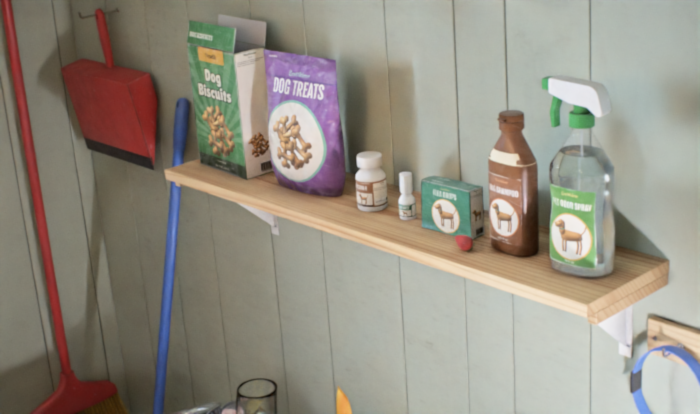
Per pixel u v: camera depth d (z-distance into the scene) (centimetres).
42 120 268.4
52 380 284.6
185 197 253.5
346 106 206.1
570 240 159.3
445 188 176.8
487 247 173.2
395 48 193.0
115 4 252.8
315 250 224.5
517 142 164.5
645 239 166.3
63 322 283.3
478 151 185.7
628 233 168.3
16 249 270.7
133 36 251.0
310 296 229.8
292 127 197.3
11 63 256.7
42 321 279.3
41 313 278.6
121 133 254.4
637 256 166.1
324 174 196.5
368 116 202.6
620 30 159.6
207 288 257.2
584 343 180.4
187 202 253.5
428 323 206.1
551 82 156.3
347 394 229.9
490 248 172.7
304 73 196.0
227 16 214.6
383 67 196.4
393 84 195.8
